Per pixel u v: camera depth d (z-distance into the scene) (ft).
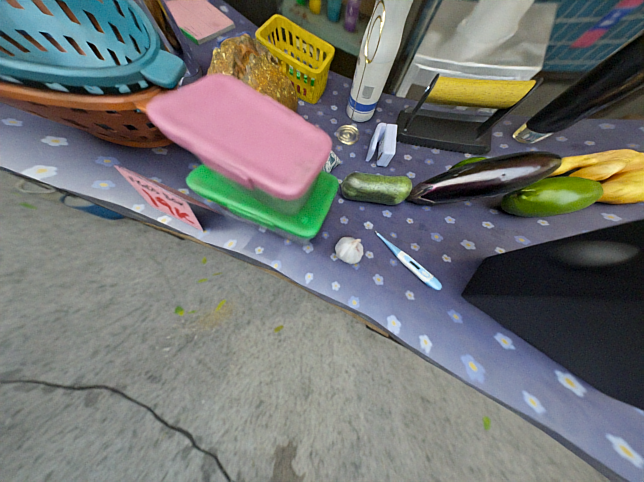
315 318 2.916
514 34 2.407
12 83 0.723
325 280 0.798
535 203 0.985
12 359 2.595
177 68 0.830
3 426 2.403
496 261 0.877
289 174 0.504
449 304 0.828
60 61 1.037
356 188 0.947
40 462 2.311
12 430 2.391
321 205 0.714
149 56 0.814
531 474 2.650
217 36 1.590
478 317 0.820
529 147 1.394
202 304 2.866
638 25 3.675
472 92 1.212
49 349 2.626
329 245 0.893
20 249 3.081
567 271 0.646
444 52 2.267
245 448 2.336
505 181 0.868
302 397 2.518
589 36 3.738
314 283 0.786
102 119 0.828
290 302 2.982
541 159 0.839
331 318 2.947
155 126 0.923
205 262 3.159
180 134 0.493
